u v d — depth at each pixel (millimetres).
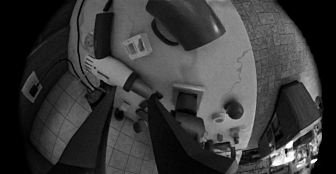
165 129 58
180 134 54
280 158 3833
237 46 119
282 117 709
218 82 211
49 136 115
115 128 429
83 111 303
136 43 140
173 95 265
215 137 509
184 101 224
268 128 1455
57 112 177
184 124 164
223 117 298
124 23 115
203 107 307
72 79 255
